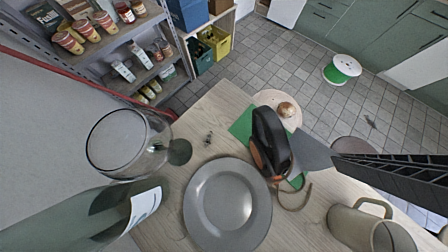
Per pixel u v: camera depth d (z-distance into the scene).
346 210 0.238
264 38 1.960
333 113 1.446
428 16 1.031
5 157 0.184
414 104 1.498
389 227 0.199
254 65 1.729
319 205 0.271
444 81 1.216
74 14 0.649
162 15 0.819
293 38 1.968
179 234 0.252
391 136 1.332
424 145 1.287
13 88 0.292
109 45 0.702
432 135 1.332
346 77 1.463
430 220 1.014
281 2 1.799
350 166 0.123
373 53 1.497
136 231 0.253
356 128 1.371
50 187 0.206
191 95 1.542
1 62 0.318
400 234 0.186
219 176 0.292
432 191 0.068
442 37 1.049
